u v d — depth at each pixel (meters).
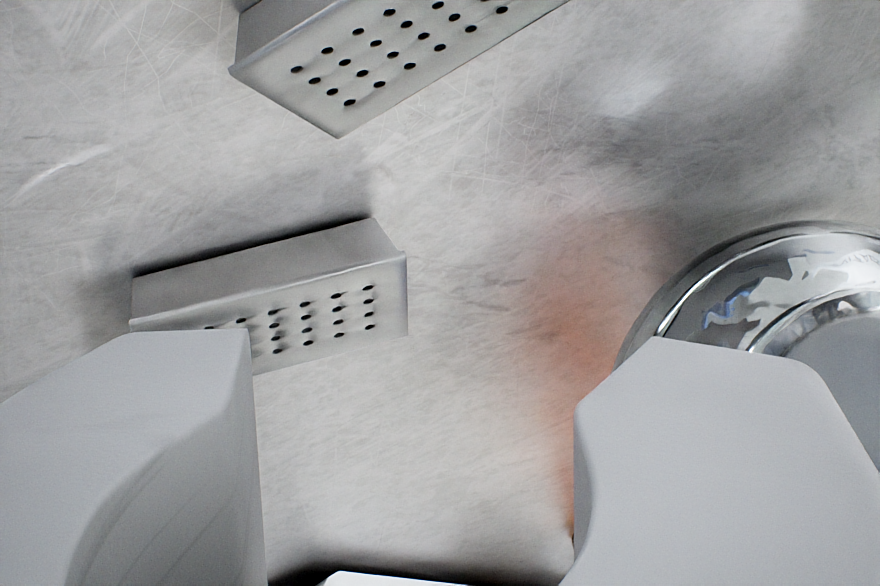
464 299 0.509
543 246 0.500
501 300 0.514
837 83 0.478
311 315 0.470
